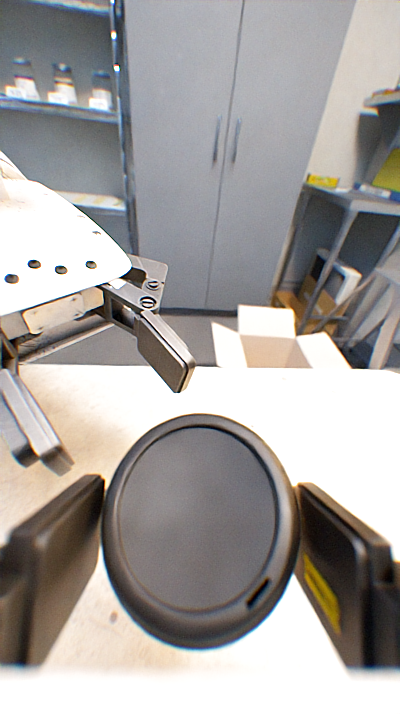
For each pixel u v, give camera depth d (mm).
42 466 270
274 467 78
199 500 76
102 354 1484
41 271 120
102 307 157
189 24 967
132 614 60
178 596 62
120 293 135
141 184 1299
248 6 950
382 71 1426
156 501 76
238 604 59
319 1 955
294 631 196
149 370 398
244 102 1128
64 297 130
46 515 57
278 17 974
